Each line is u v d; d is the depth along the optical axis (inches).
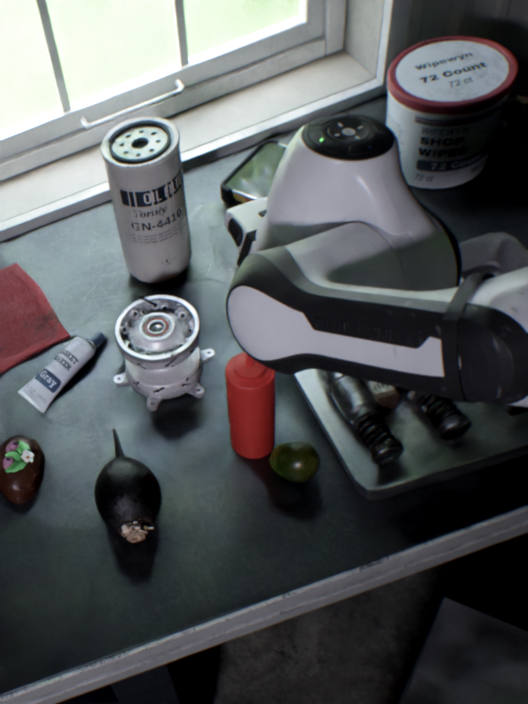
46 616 38.43
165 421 43.25
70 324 49.08
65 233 54.02
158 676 47.18
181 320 42.93
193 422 42.78
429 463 38.03
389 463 38.52
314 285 22.49
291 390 42.44
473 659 37.39
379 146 24.17
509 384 17.76
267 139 52.35
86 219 54.32
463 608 38.80
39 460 42.62
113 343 47.35
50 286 51.42
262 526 38.40
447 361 18.55
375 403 39.09
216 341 45.56
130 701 49.33
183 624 36.58
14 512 42.25
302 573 36.61
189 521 39.49
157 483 38.69
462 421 37.22
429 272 23.86
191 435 42.34
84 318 49.08
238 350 44.82
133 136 43.56
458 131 44.49
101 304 49.41
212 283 48.18
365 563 36.21
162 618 36.99
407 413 39.83
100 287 50.28
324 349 22.32
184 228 46.46
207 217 51.57
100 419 44.38
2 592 39.73
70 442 43.98
